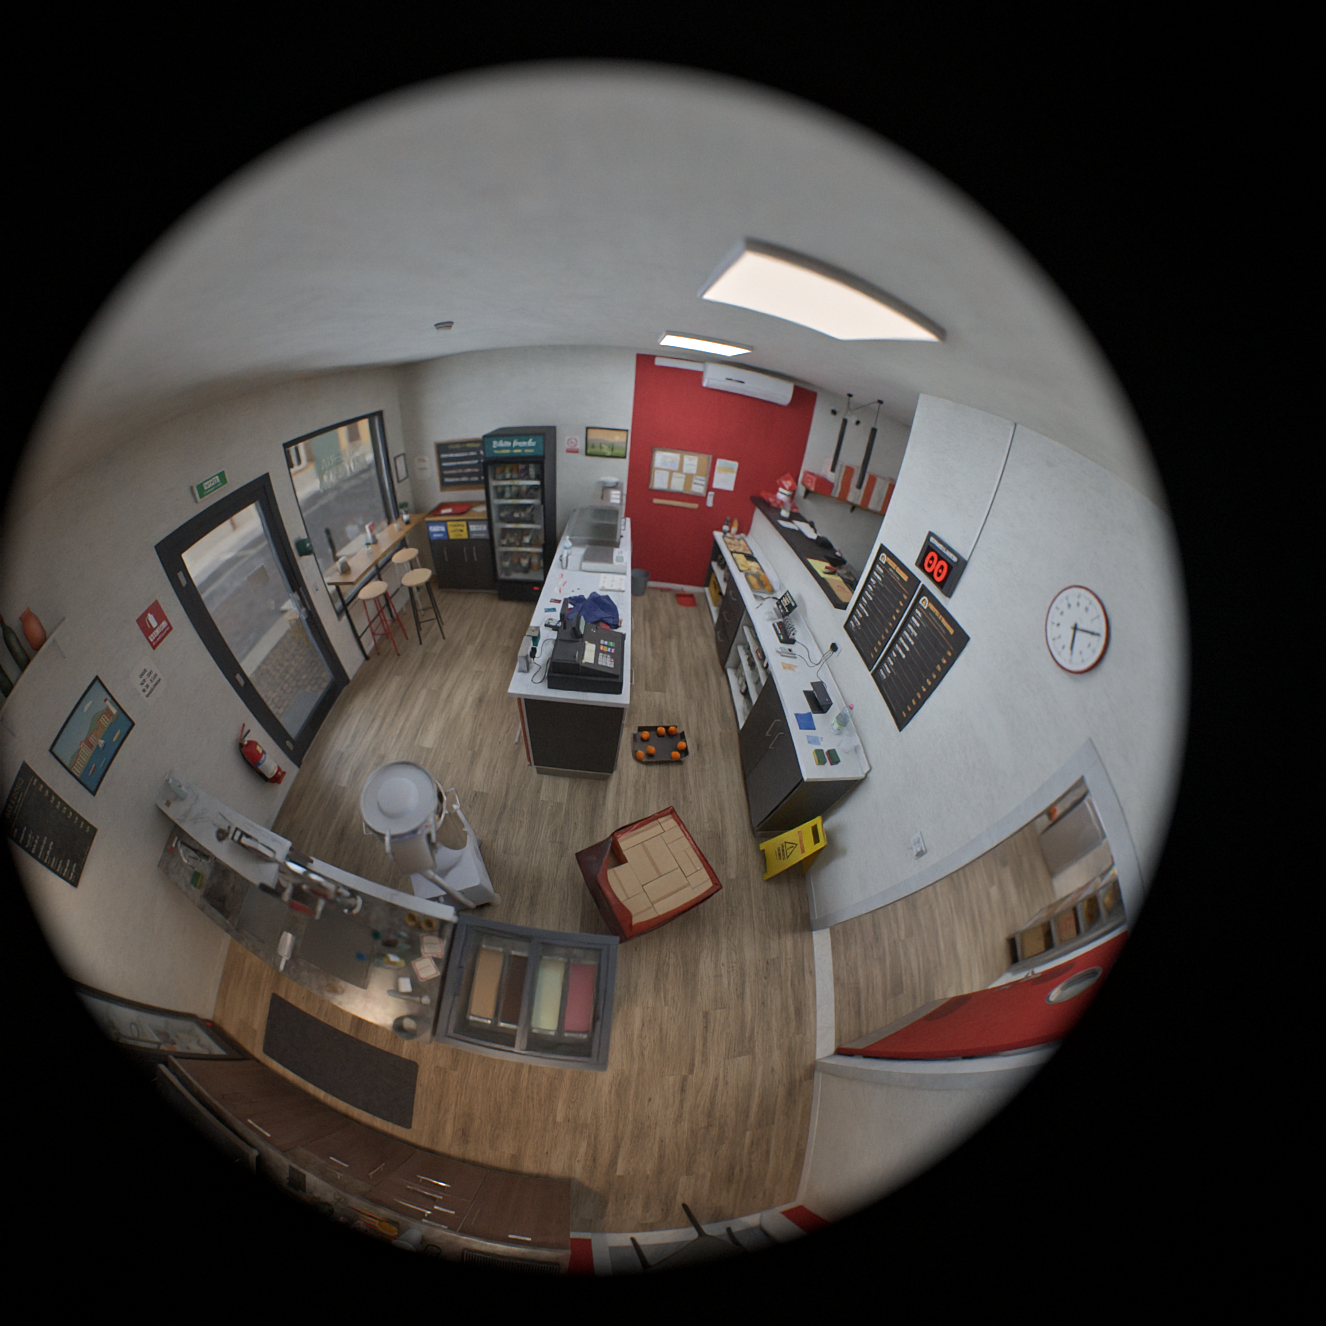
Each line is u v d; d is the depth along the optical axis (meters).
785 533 2.858
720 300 0.767
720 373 2.607
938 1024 0.640
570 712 2.150
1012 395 0.333
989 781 0.785
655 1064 1.208
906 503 1.355
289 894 0.858
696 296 0.855
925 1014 0.864
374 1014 0.809
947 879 1.736
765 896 1.982
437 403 3.173
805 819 2.092
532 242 0.475
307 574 2.486
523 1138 0.792
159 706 1.111
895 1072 0.478
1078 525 0.326
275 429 1.664
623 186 0.230
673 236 0.410
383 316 0.895
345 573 2.837
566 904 1.999
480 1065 1.161
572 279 0.790
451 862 1.591
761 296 0.623
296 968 0.848
